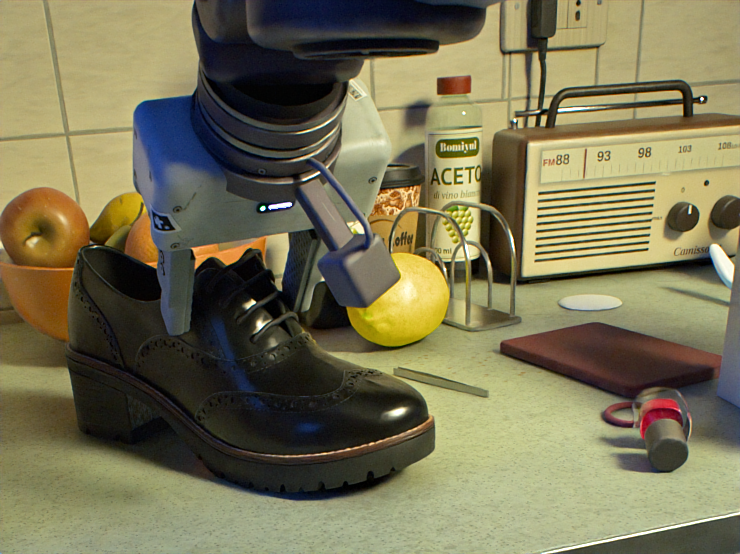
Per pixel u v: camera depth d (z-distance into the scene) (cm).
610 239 95.7
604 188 93.1
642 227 95.8
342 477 51.1
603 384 66.1
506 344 74.9
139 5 87.7
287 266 54.6
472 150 94.2
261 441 52.6
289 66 38.4
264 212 44.6
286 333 54.0
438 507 50.7
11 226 77.9
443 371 72.4
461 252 98.2
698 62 105.8
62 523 51.7
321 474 51.2
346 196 40.2
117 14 87.5
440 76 98.2
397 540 47.5
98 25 87.4
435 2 26.1
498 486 52.7
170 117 41.8
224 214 43.8
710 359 68.1
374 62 95.8
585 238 95.1
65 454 61.1
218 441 55.0
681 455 52.1
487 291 95.6
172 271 48.5
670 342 72.5
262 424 52.4
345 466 50.8
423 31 27.0
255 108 38.8
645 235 96.2
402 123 99.1
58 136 90.3
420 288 75.0
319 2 26.4
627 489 51.3
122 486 55.8
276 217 45.3
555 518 48.7
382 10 26.2
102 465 59.0
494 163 96.6
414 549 46.5
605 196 93.5
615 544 46.6
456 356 75.8
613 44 102.1
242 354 53.1
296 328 54.8
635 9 101.3
